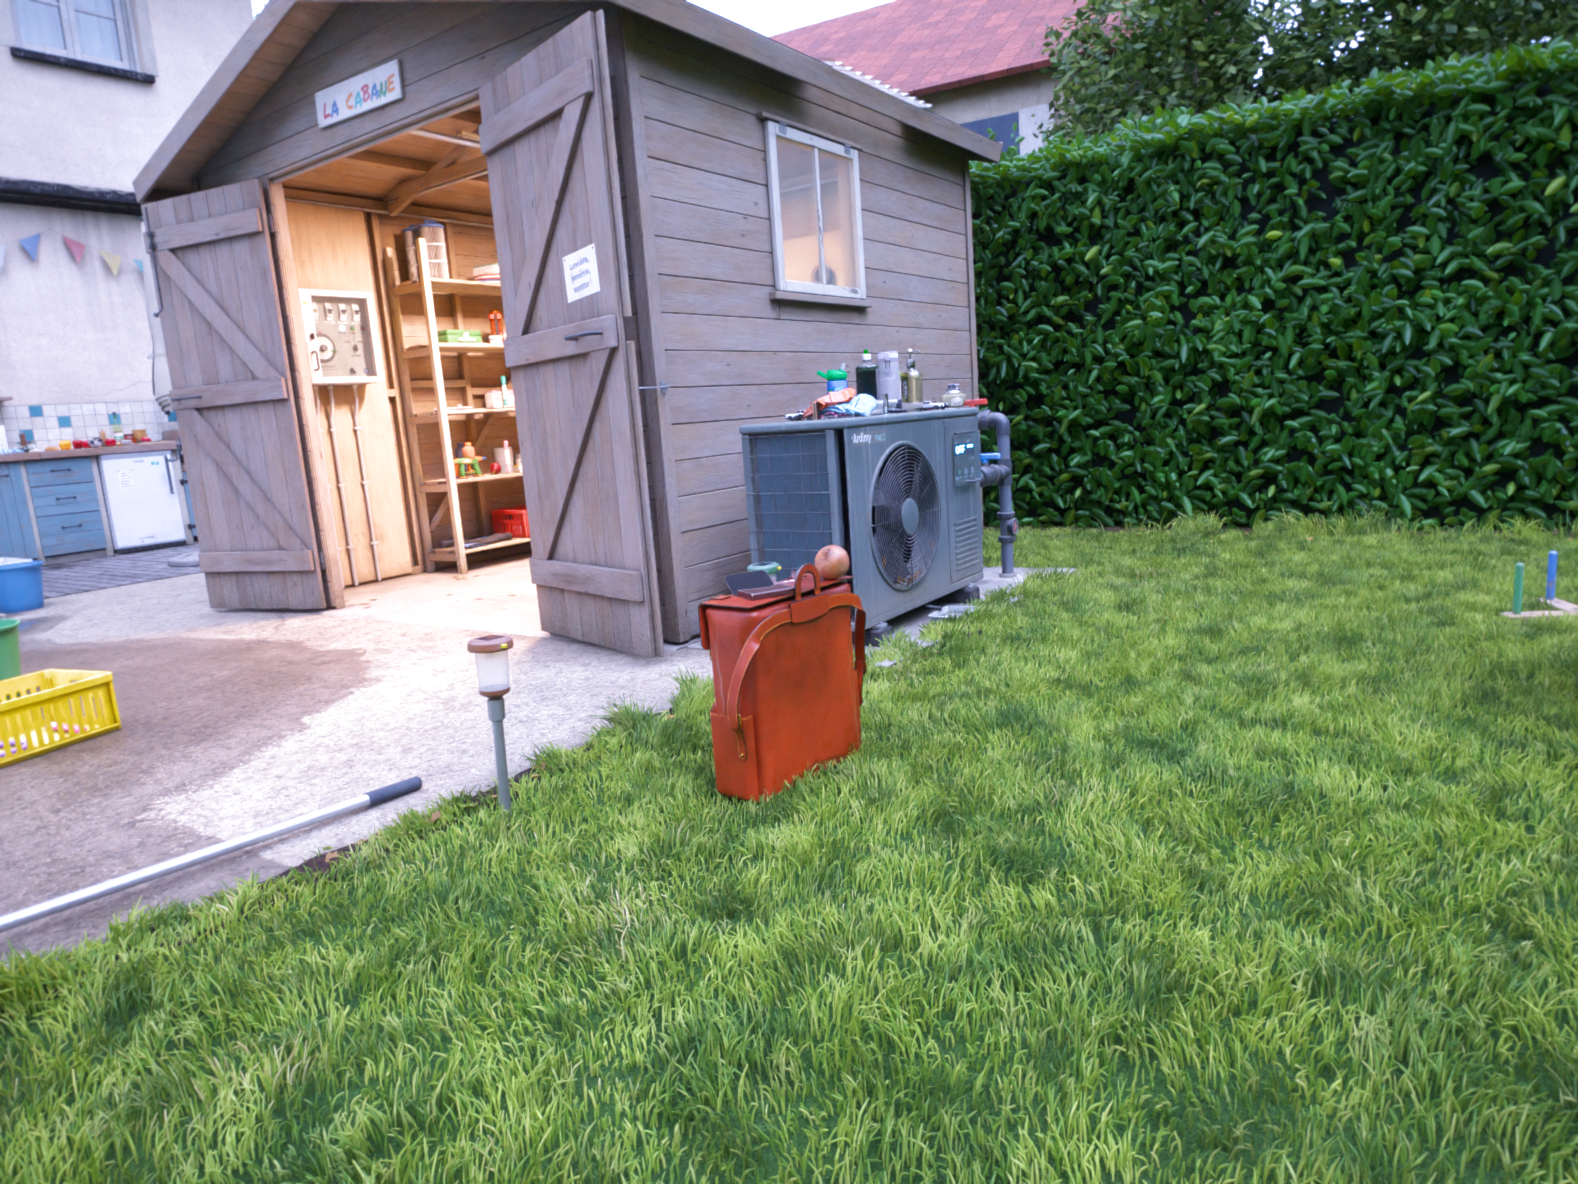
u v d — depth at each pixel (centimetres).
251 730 270.6
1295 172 465.8
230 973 139.3
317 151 397.6
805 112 379.3
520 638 366.5
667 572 328.3
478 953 141.9
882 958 137.2
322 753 245.7
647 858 174.5
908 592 327.6
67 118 819.3
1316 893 142.2
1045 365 551.1
